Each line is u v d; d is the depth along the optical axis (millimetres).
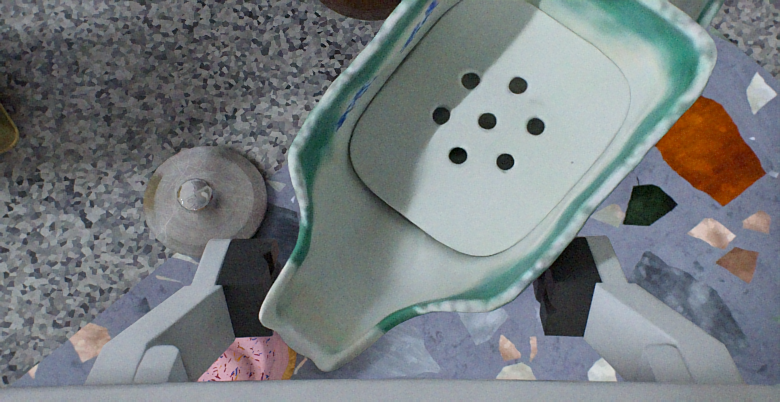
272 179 385
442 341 369
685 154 390
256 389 107
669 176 387
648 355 119
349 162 160
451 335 369
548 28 152
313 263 153
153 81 396
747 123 393
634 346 132
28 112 392
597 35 147
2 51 399
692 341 122
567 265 141
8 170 386
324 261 157
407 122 157
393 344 368
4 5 404
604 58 151
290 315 143
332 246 158
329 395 105
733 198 385
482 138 154
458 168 155
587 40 151
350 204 160
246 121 392
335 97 135
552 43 152
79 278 375
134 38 401
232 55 400
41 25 402
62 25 402
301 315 145
